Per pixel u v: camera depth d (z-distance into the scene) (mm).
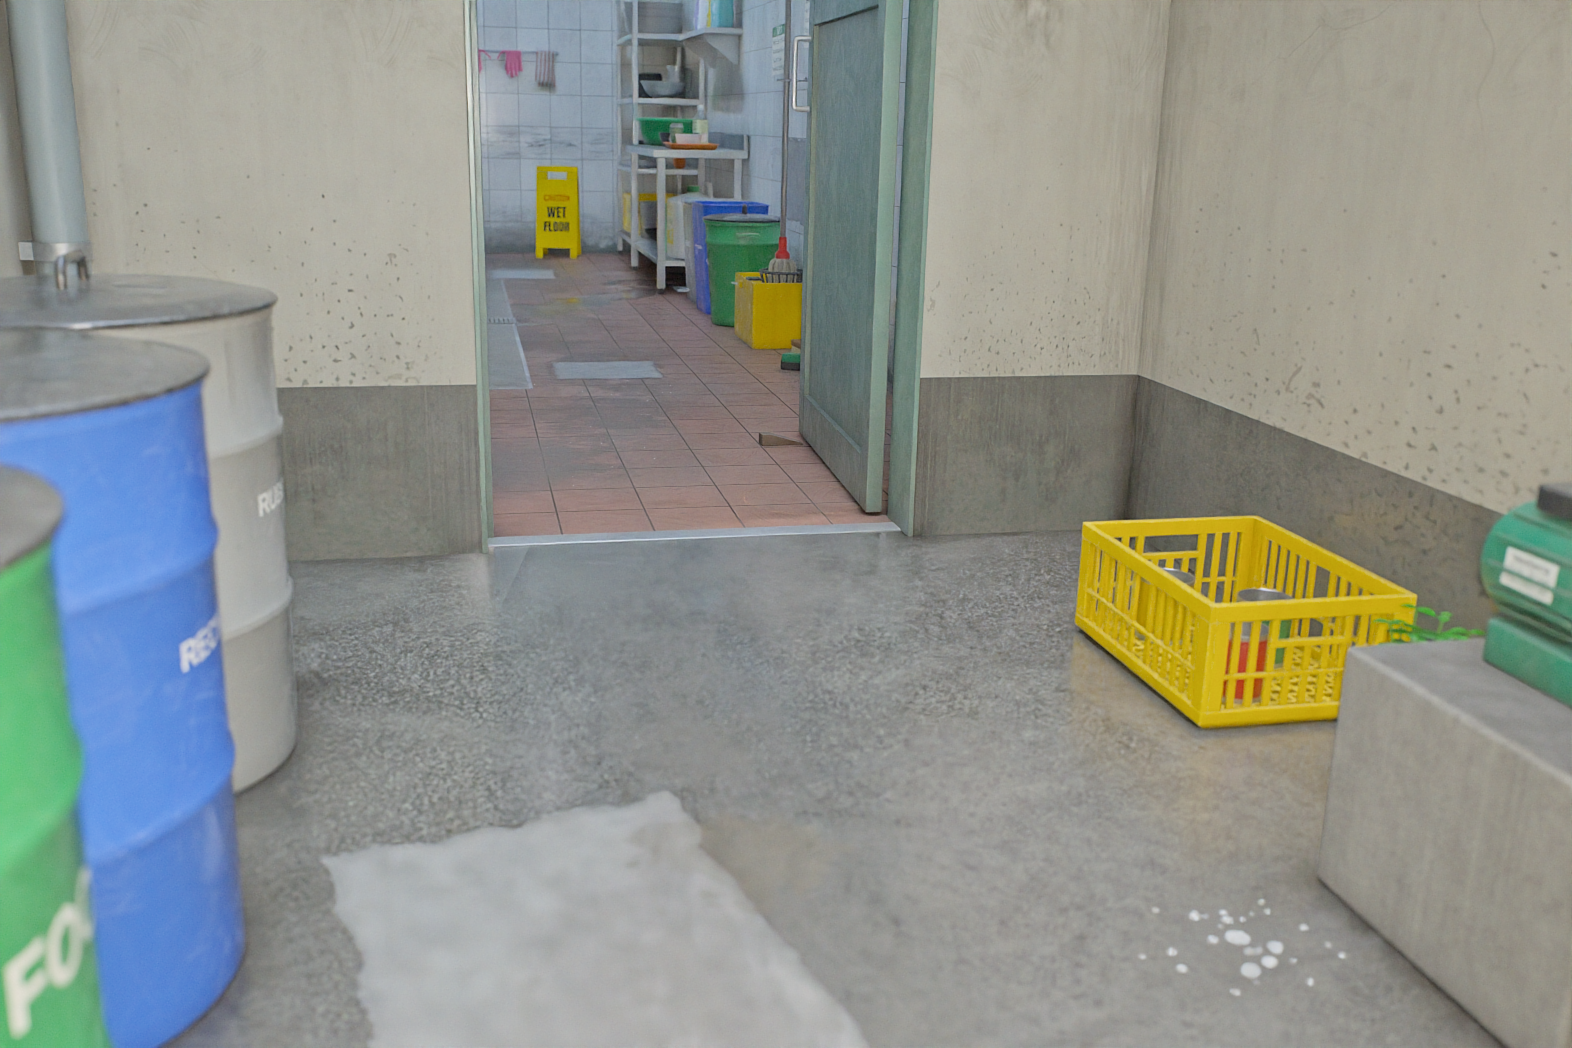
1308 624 2434
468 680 2273
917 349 3017
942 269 2986
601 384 4822
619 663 2359
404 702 2182
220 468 1767
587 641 2454
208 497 1387
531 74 9121
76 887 892
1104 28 2924
